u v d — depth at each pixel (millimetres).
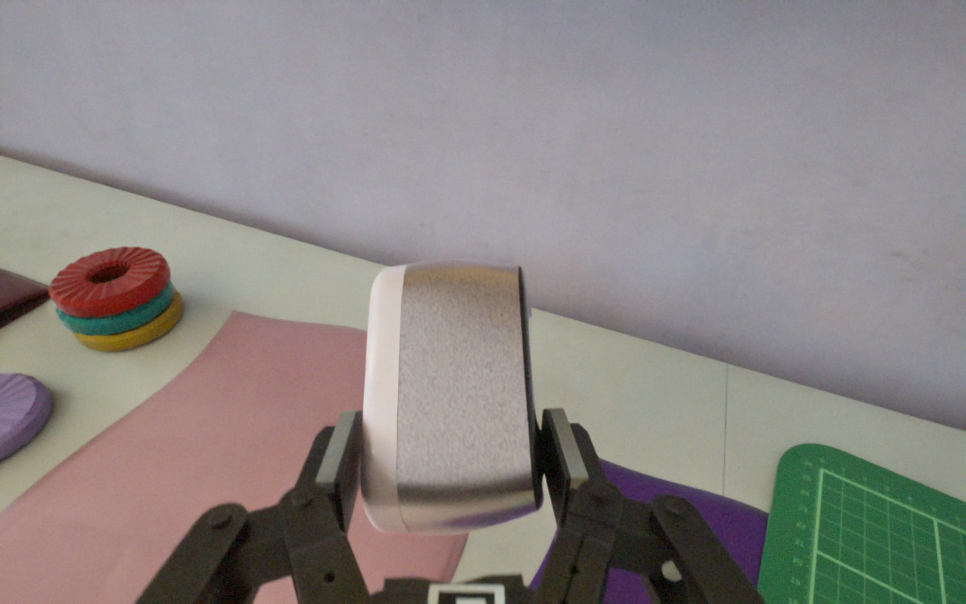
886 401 313
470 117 306
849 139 237
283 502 124
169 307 320
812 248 274
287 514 121
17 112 491
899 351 290
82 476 241
